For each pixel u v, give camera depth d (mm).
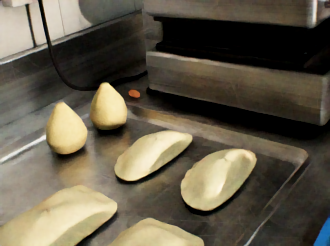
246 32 707
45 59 741
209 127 593
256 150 549
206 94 662
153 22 747
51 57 712
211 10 600
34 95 737
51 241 412
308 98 557
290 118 586
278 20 543
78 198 461
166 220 445
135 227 410
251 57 604
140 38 924
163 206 466
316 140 562
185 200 464
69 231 424
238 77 613
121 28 873
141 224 415
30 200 502
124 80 831
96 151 591
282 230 417
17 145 610
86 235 429
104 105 617
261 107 607
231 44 651
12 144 605
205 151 562
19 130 681
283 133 588
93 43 821
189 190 472
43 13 689
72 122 572
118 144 602
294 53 592
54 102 772
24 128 686
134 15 897
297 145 521
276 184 481
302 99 562
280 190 445
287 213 439
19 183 537
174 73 687
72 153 592
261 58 595
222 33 716
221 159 484
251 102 615
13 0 661
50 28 761
